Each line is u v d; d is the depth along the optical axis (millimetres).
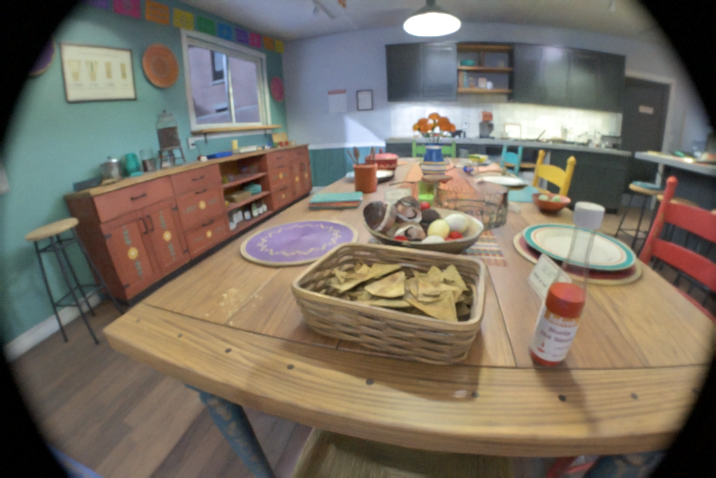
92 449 718
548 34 2939
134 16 1533
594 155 2901
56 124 1286
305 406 255
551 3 2258
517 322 349
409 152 3568
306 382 283
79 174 1517
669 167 1710
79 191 1404
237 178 3030
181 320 385
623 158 2783
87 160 1564
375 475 411
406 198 558
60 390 938
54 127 1277
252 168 3325
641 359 245
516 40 3109
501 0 2420
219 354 321
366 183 1099
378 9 2899
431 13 1361
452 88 3363
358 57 3772
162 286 1958
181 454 784
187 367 297
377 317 296
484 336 332
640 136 3046
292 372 296
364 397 262
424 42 3195
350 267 472
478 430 215
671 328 276
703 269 477
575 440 188
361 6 2801
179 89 2311
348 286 382
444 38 3368
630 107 2948
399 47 3310
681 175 1578
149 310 407
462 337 267
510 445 208
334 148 4430
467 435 214
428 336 274
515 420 217
